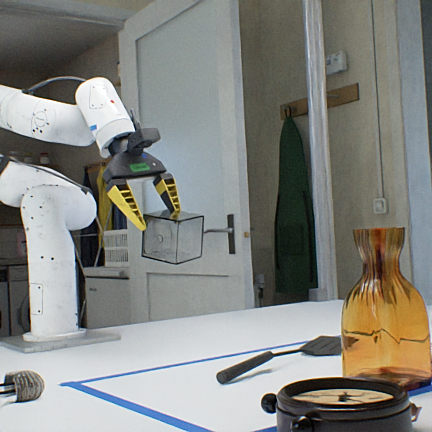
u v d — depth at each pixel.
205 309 2.740
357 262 3.196
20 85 6.240
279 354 1.019
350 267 3.234
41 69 6.194
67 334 1.357
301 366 1.015
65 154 6.087
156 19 3.012
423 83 3.038
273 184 3.694
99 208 5.347
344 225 3.261
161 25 2.993
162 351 1.215
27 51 5.602
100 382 0.971
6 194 1.421
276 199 3.676
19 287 5.498
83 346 1.321
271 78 3.691
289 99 3.573
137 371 1.038
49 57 5.813
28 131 1.260
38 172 1.475
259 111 3.729
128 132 1.230
